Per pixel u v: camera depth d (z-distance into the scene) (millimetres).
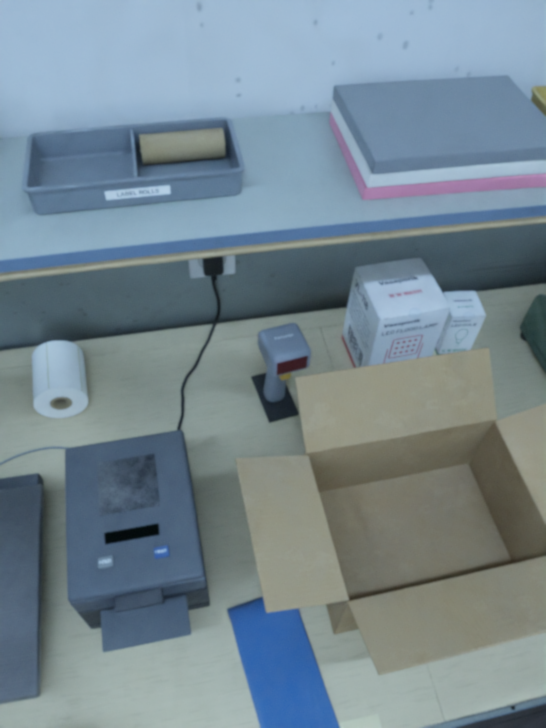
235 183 721
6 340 1141
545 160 746
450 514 960
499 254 1227
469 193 762
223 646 833
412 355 1067
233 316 1217
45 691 787
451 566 908
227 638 839
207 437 1037
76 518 787
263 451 1024
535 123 761
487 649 841
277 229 704
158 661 817
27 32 727
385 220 722
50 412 1027
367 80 870
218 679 806
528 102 793
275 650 830
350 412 866
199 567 755
